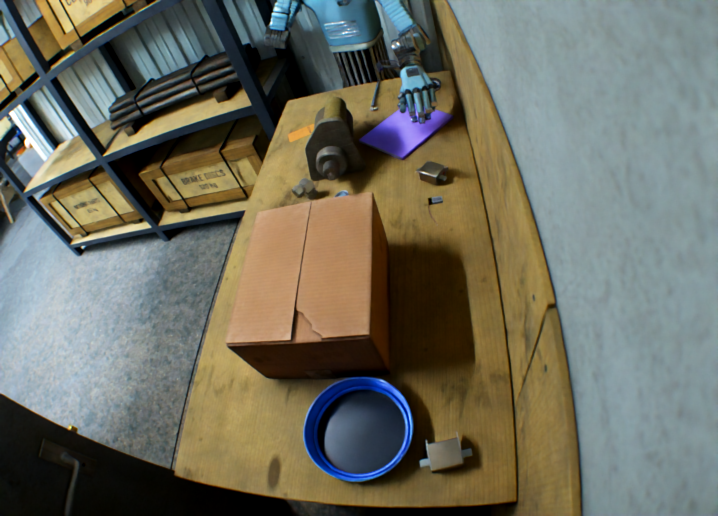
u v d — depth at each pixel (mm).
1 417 423
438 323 696
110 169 2029
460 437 554
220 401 703
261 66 2012
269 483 576
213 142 2114
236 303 645
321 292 612
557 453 266
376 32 1527
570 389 265
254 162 2025
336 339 559
